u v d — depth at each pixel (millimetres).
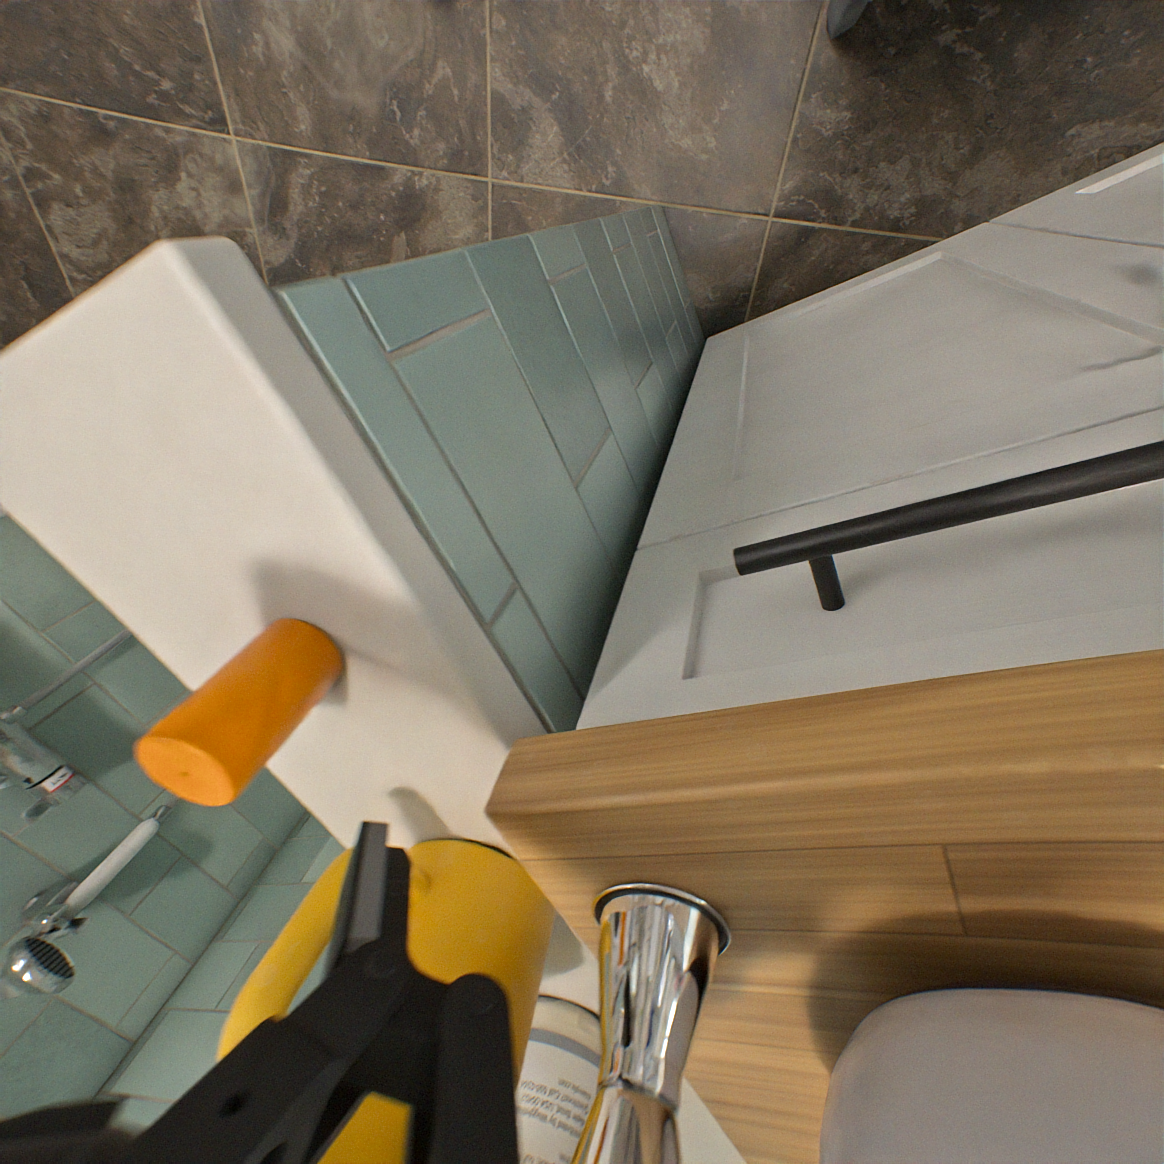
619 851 176
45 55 923
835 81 731
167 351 161
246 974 904
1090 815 127
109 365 168
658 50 750
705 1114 396
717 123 775
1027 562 220
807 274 845
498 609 240
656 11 733
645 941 172
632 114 790
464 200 891
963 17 684
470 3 769
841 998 194
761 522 314
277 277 1024
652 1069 153
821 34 712
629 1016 161
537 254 365
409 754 242
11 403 184
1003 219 664
